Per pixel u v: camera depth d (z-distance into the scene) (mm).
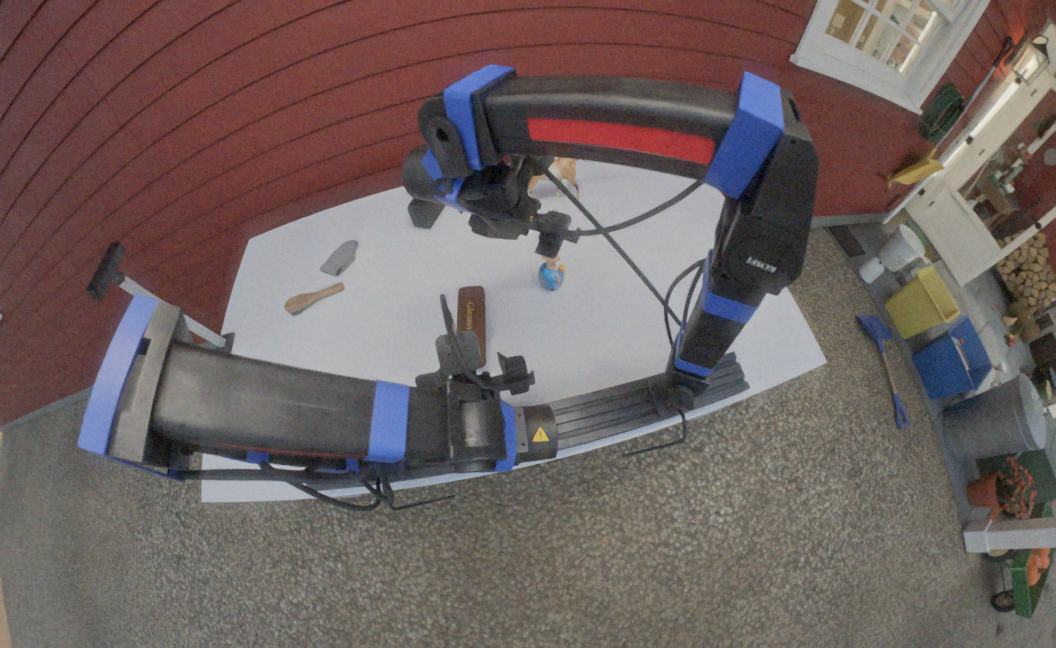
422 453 202
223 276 1020
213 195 713
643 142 163
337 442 162
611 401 504
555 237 368
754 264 175
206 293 1050
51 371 878
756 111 110
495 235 420
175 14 265
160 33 275
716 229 232
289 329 634
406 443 194
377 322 631
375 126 751
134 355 90
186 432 103
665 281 653
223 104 510
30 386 837
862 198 1488
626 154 174
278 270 719
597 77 169
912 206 1843
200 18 306
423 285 668
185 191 646
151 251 747
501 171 270
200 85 435
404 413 197
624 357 580
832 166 1186
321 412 161
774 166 119
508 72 192
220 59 414
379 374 580
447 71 668
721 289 229
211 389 119
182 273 898
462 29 575
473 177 271
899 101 710
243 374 135
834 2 440
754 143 121
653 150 164
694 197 779
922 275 1197
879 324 1338
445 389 232
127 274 755
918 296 1141
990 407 699
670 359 390
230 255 947
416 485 489
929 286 1196
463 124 199
